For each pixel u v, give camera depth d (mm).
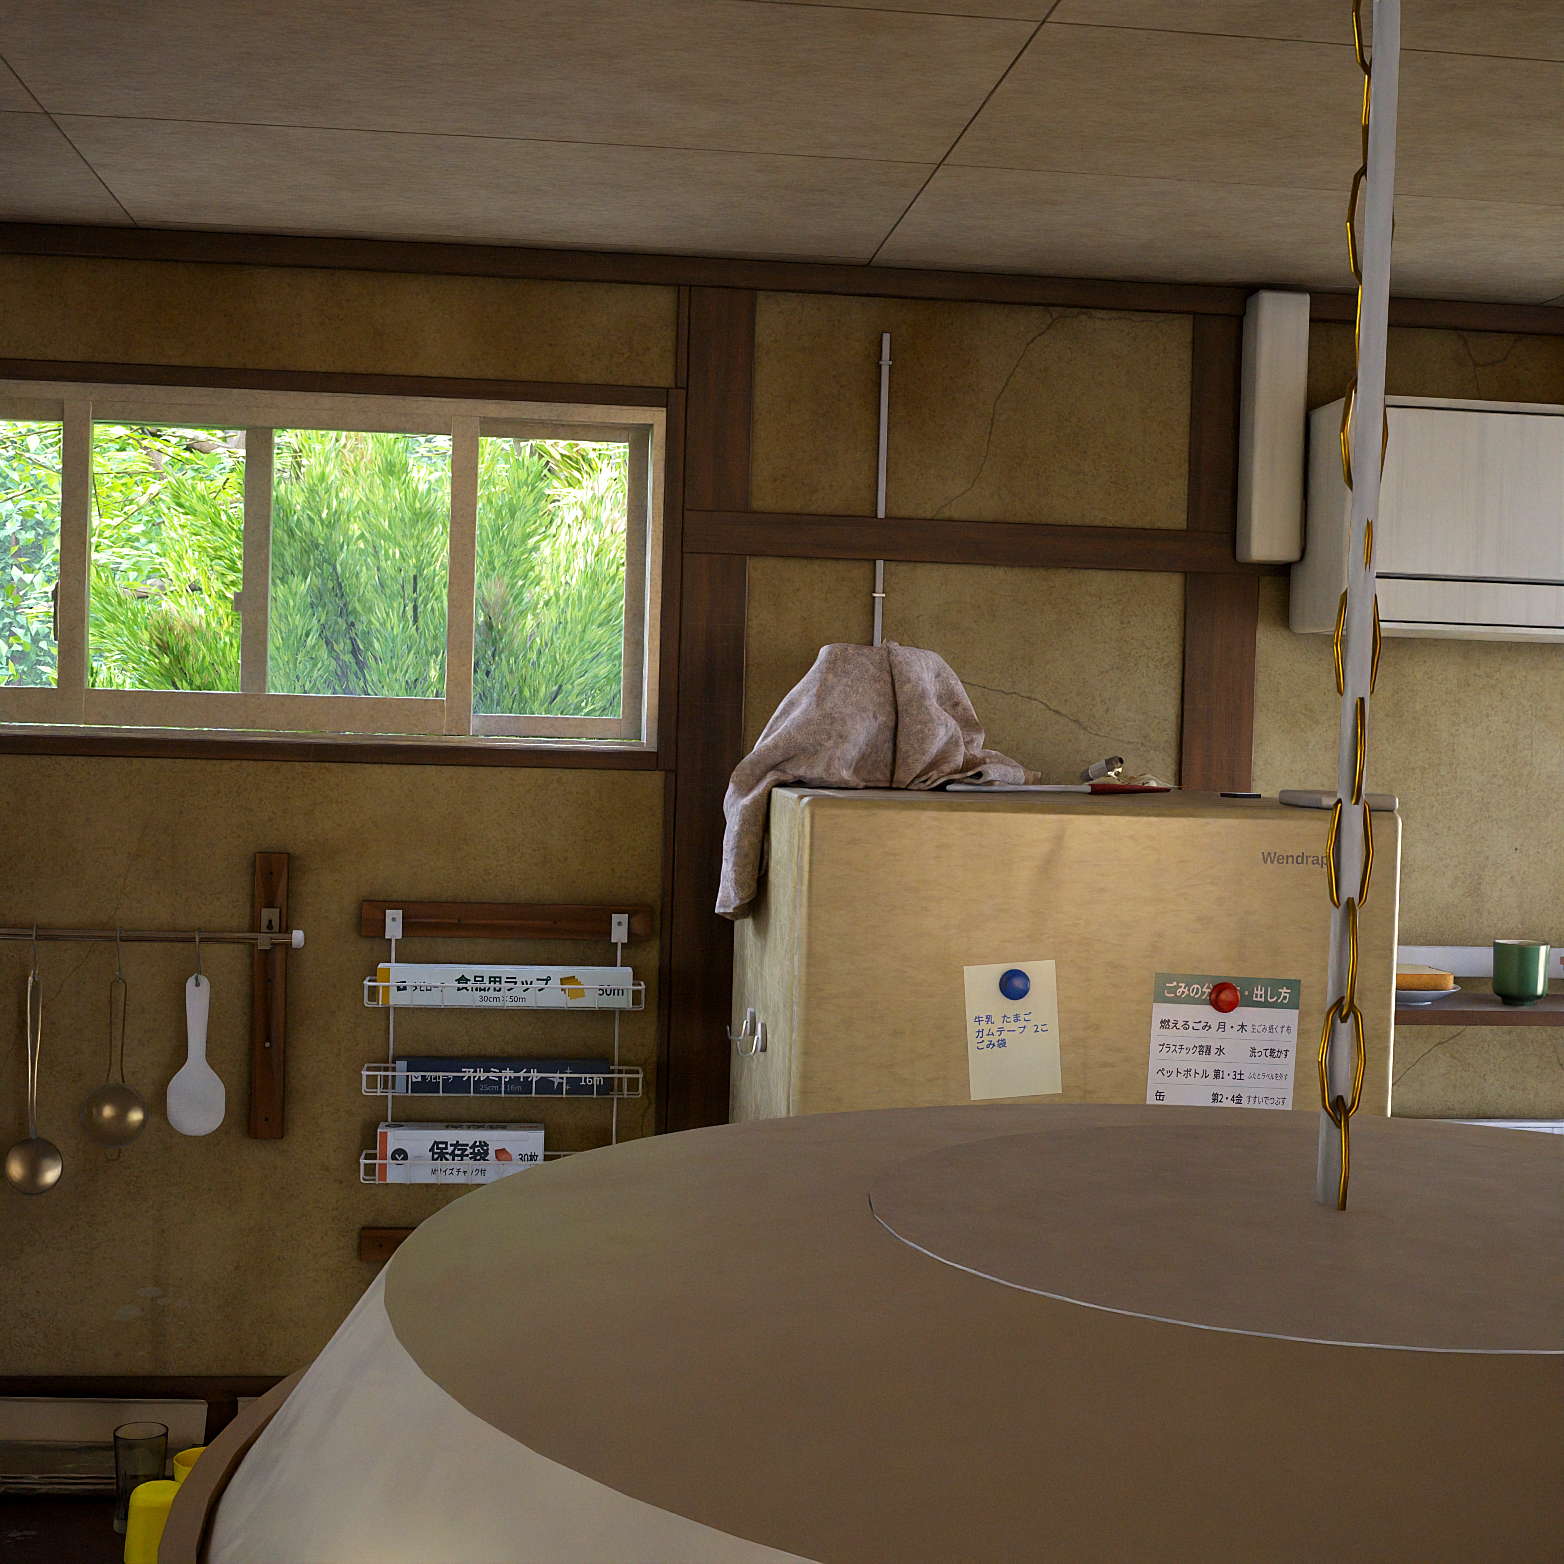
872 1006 2116
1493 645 2969
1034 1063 2137
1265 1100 2167
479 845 2811
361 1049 2800
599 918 2813
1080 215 2518
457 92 2091
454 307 2785
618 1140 2844
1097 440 2893
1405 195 2375
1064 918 2137
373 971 2799
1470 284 2821
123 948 2760
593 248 2770
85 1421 2727
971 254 2742
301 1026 2790
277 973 2766
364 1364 407
